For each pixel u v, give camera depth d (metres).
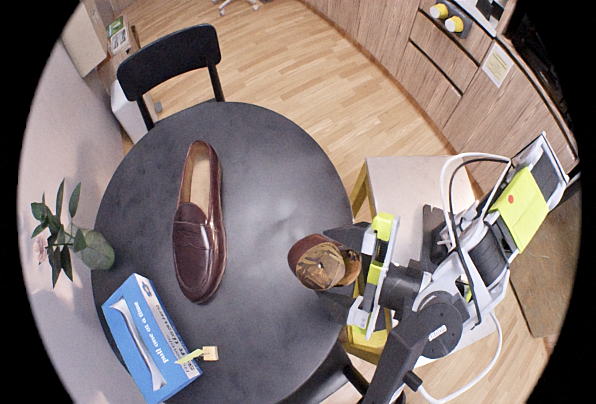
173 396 0.421
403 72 1.495
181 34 0.767
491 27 0.749
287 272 0.527
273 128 0.644
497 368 1.041
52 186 0.468
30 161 0.361
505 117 0.948
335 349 0.736
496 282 0.235
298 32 1.893
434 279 0.255
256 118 0.654
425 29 1.141
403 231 0.585
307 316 0.498
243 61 1.753
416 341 0.172
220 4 2.101
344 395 1.056
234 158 0.613
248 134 0.636
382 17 1.367
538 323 0.979
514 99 0.843
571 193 0.633
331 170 0.607
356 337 0.957
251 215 0.566
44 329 0.255
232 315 0.493
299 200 0.580
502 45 0.775
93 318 0.465
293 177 0.599
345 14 1.640
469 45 0.941
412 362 0.184
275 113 0.660
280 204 0.576
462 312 0.206
